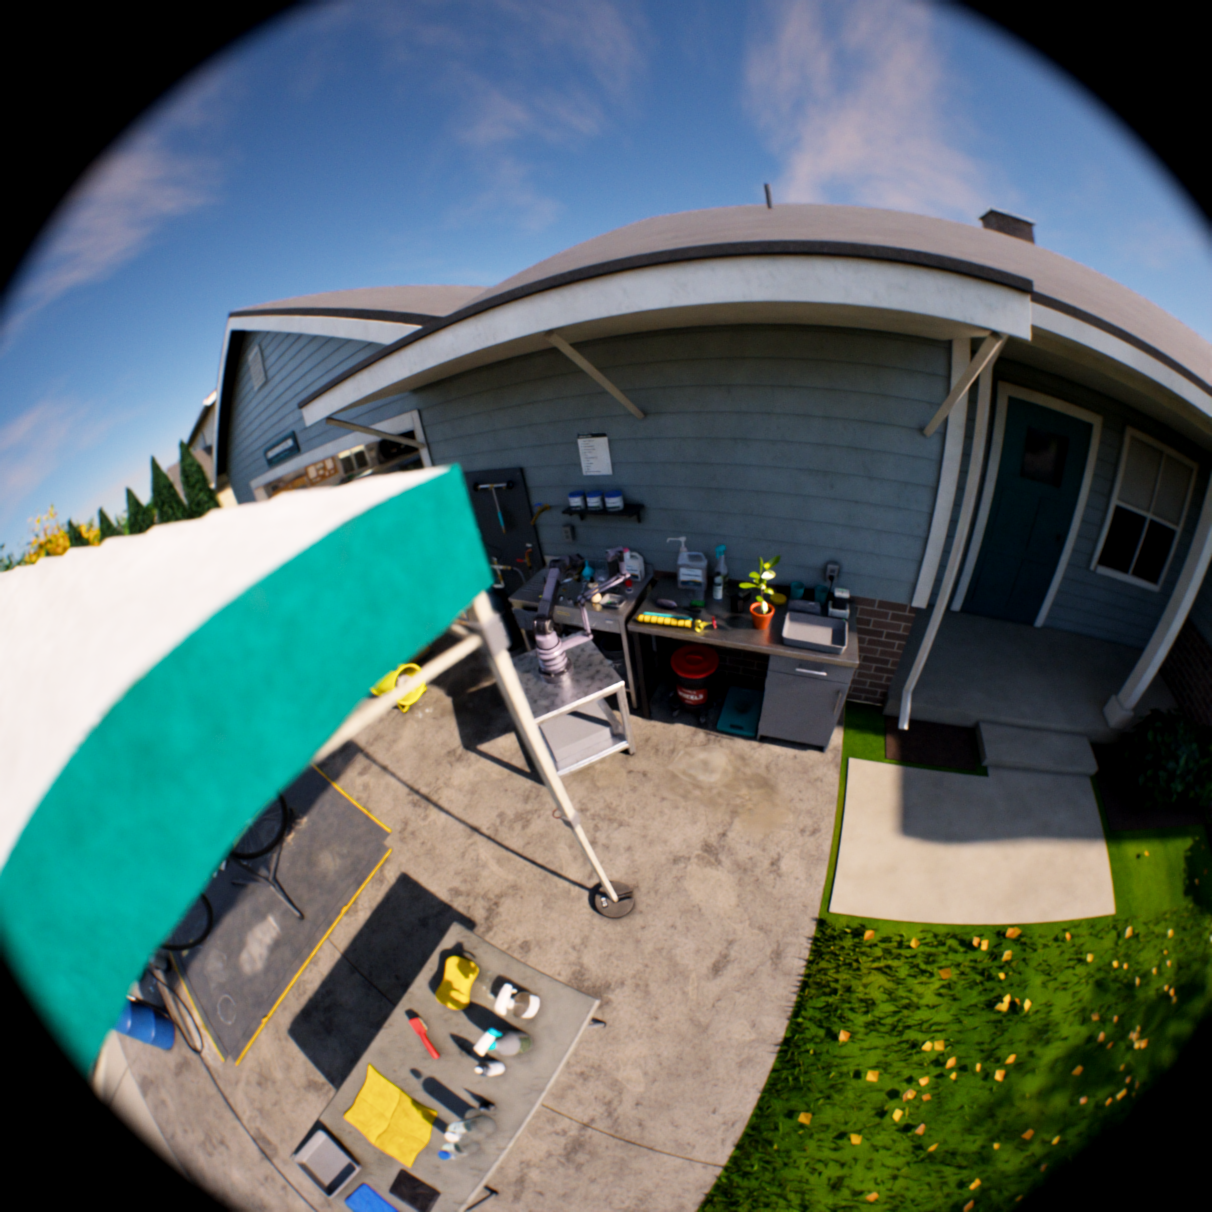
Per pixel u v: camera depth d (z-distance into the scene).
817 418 1.789
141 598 0.284
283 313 2.201
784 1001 1.242
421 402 2.681
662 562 2.729
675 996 1.360
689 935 1.619
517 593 2.829
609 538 2.788
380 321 2.016
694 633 2.220
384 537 0.490
